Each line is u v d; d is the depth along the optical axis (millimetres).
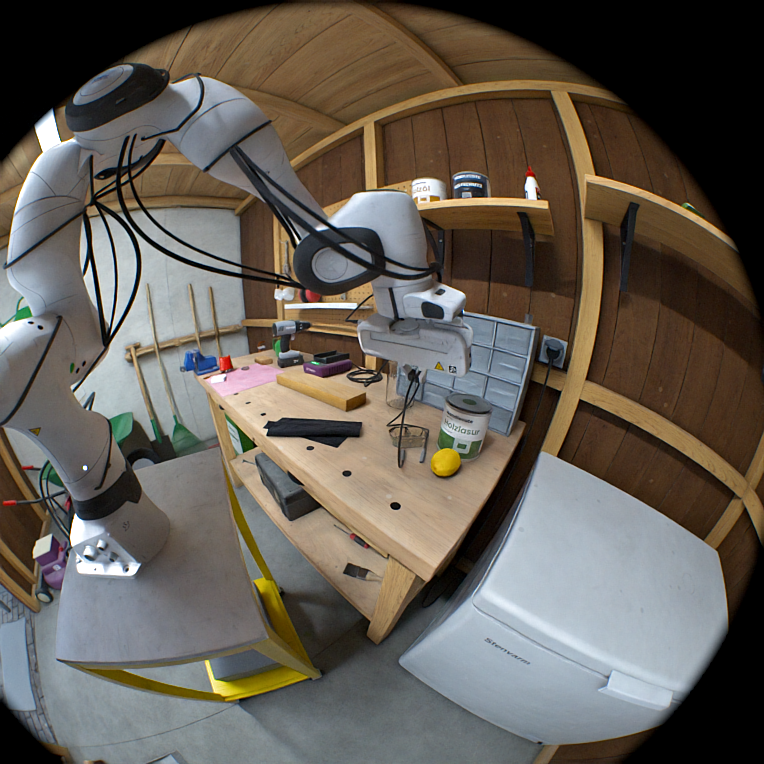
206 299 1710
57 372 139
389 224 214
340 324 1089
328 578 881
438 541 331
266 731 418
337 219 219
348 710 530
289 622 731
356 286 274
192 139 98
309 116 464
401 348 382
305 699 569
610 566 228
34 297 103
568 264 394
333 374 1023
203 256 1511
